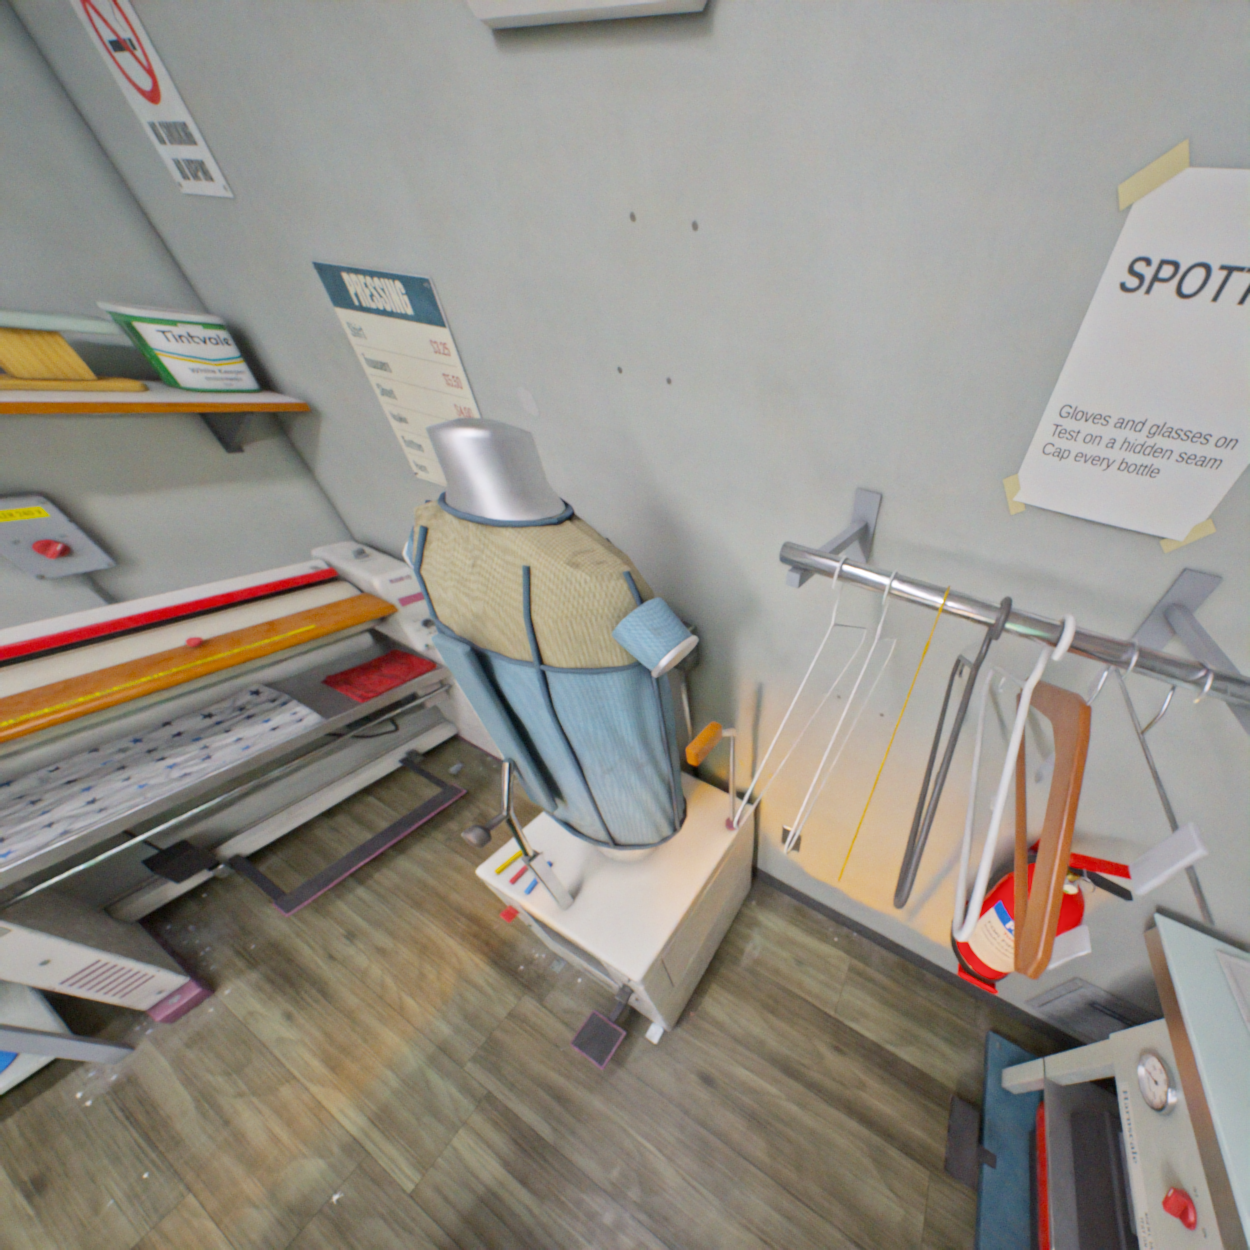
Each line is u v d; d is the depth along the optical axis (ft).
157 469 3.257
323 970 3.855
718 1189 3.154
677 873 3.137
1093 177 1.141
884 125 1.246
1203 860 2.239
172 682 2.836
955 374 1.510
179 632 3.139
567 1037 3.716
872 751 2.867
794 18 1.203
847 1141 3.442
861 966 4.478
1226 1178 1.653
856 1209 3.167
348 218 2.215
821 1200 3.179
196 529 3.515
